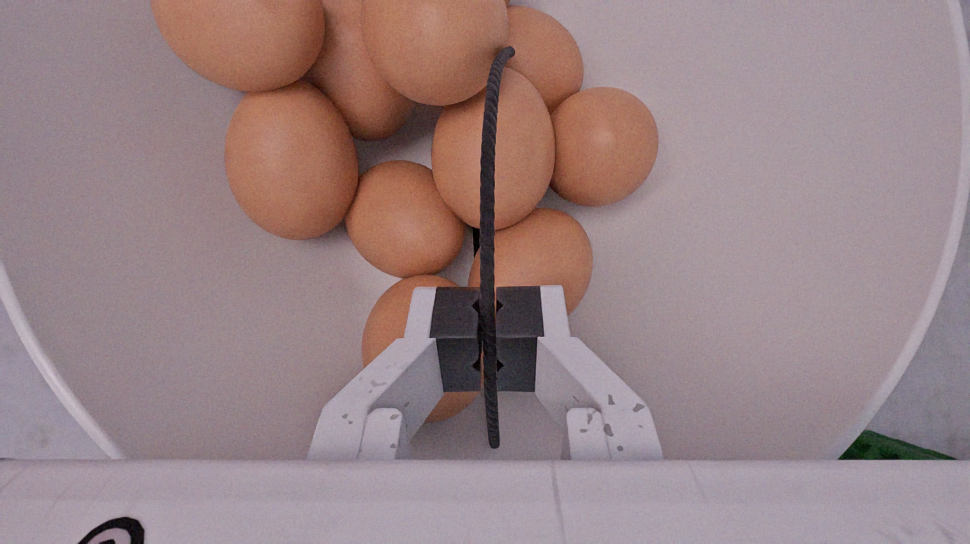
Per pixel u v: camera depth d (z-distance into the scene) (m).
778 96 0.170
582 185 0.175
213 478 0.065
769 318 0.158
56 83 0.132
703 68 0.188
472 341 0.095
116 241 0.141
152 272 0.148
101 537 0.058
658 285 0.196
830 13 0.151
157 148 0.158
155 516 0.061
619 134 0.162
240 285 0.172
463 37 0.125
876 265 0.137
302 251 0.197
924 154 0.132
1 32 0.119
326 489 0.063
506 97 0.154
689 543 0.056
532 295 0.103
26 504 0.062
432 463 0.066
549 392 0.097
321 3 0.144
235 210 0.180
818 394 0.132
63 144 0.133
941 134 0.129
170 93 0.161
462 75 0.132
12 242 0.116
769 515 0.058
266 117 0.149
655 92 0.203
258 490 0.063
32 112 0.126
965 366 0.233
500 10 0.134
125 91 0.149
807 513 0.058
